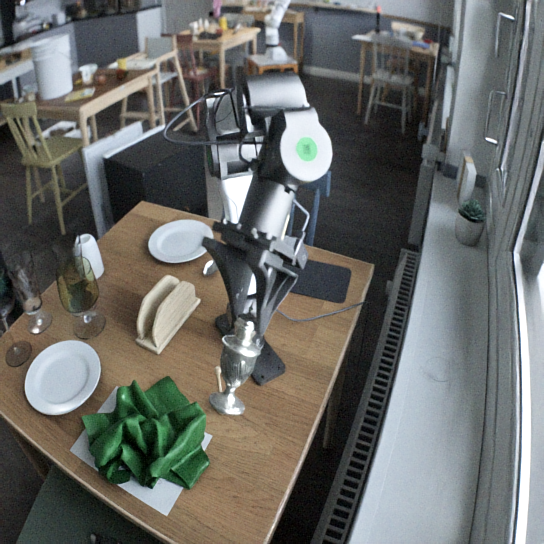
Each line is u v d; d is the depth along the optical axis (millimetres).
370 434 897
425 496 555
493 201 1068
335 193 2990
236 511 646
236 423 776
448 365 741
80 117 2321
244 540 607
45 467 1047
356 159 3429
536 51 659
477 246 1025
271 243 450
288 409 801
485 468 552
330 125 4004
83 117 2330
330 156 429
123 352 898
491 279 893
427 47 3796
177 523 624
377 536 515
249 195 491
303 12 4983
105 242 1207
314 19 5090
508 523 397
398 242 2557
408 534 513
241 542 605
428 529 515
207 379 852
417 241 2139
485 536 447
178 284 933
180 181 2188
